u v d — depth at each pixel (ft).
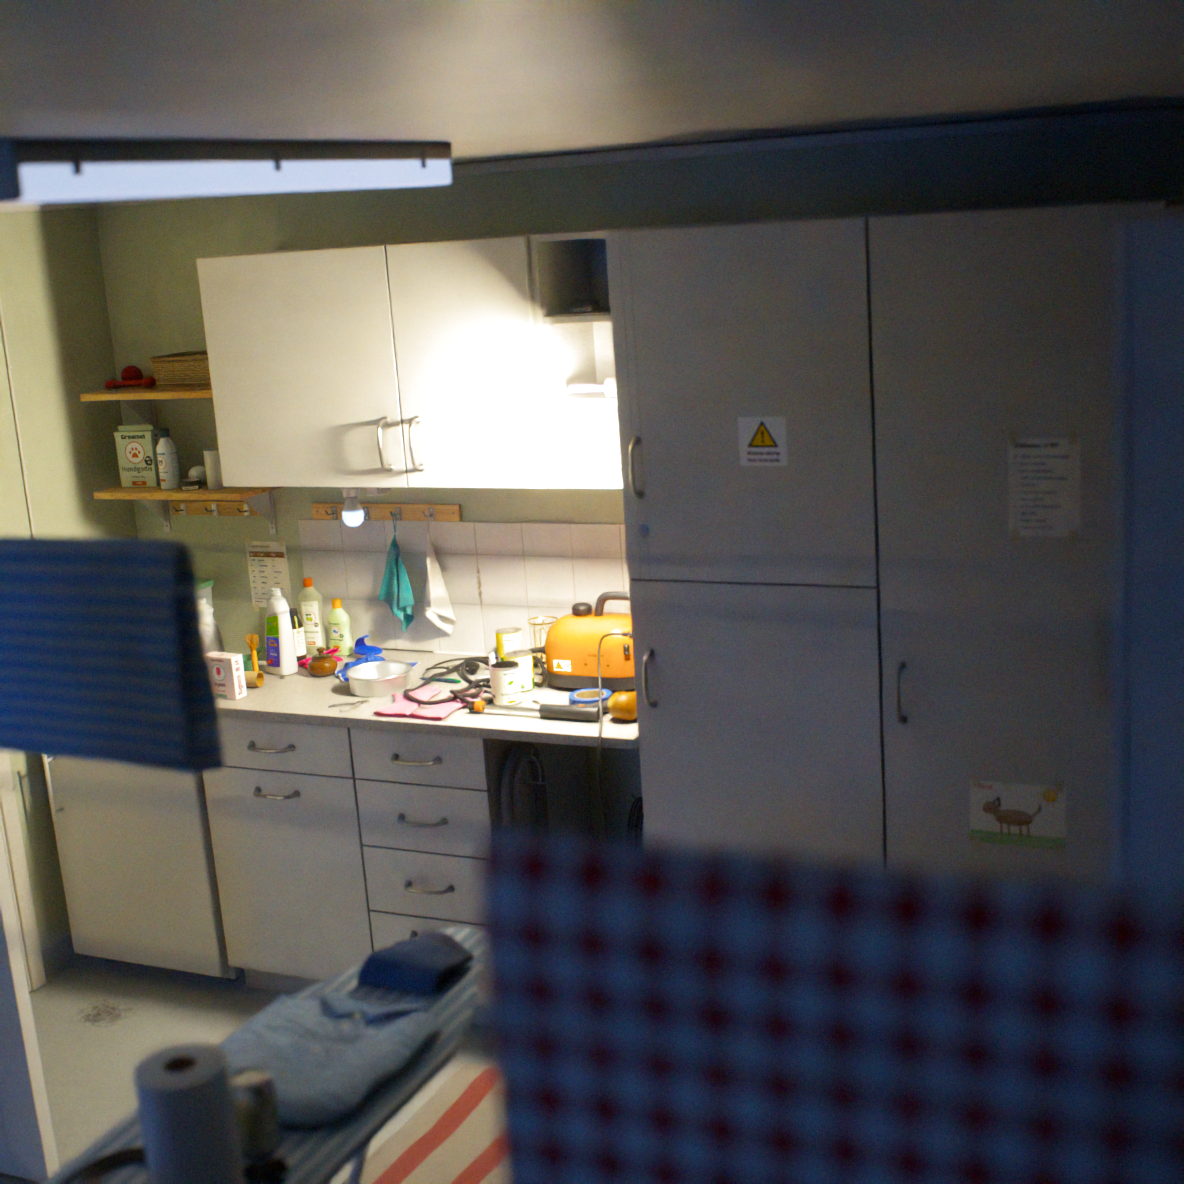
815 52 5.565
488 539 15.319
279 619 15.293
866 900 2.810
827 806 12.421
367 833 14.290
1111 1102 2.692
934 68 6.691
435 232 14.805
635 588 12.642
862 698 12.093
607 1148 3.141
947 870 12.144
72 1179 7.430
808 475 11.847
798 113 9.746
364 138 9.147
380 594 15.792
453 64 5.090
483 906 3.113
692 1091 3.029
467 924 14.085
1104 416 10.891
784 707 12.369
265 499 16.184
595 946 3.029
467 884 13.981
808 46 5.331
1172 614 6.677
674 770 12.888
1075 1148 2.736
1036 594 11.372
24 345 15.487
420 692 14.300
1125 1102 2.683
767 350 11.746
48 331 15.773
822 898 2.842
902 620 4.478
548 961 3.083
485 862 3.113
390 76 5.347
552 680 14.327
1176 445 6.510
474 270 13.457
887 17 4.554
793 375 11.711
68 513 16.122
